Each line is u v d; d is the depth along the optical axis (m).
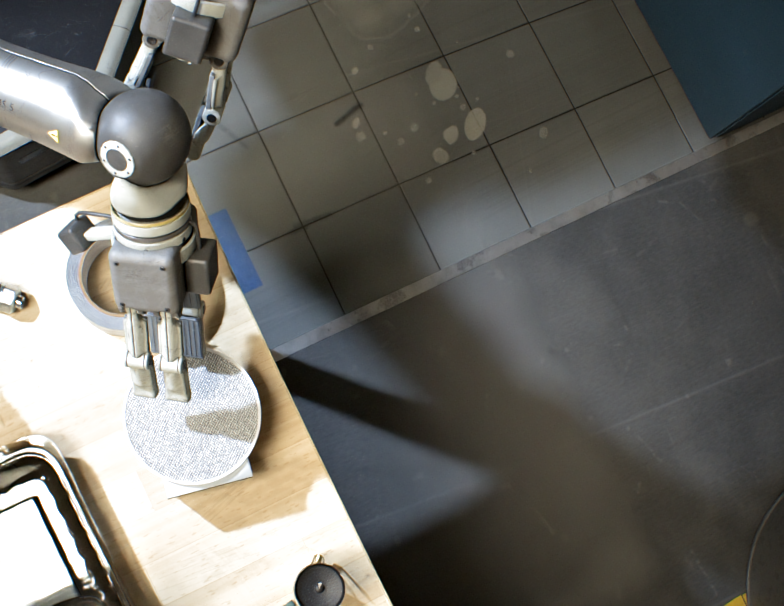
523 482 1.932
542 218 2.028
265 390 1.023
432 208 1.992
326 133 1.980
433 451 1.912
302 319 1.911
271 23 1.999
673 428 2.003
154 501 0.985
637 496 1.967
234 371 0.972
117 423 0.991
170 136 0.741
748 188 2.125
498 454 1.933
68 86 0.747
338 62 2.011
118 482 0.982
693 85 1.988
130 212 0.772
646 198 2.077
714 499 1.994
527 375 1.969
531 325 1.987
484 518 1.907
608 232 2.049
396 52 2.035
